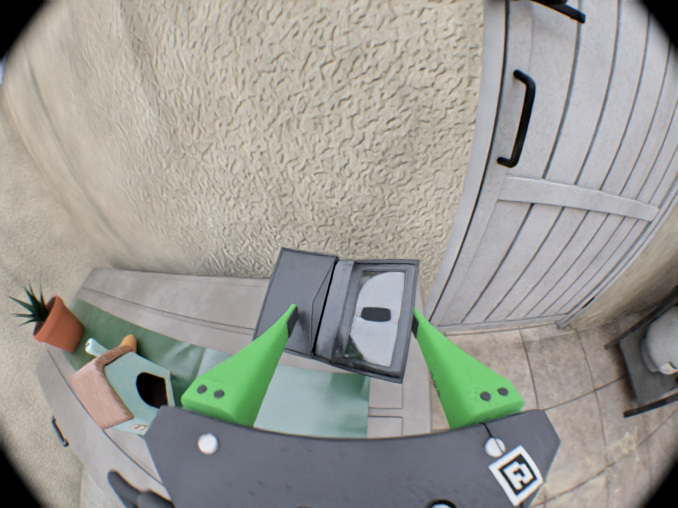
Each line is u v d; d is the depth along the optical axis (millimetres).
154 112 218
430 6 121
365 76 196
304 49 174
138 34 117
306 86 209
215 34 149
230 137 262
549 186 276
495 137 243
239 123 246
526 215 348
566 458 319
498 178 290
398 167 281
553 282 484
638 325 358
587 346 593
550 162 253
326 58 182
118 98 184
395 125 237
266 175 309
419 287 347
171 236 443
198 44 155
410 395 232
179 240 451
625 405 305
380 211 341
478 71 165
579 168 236
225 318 340
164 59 159
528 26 111
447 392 73
